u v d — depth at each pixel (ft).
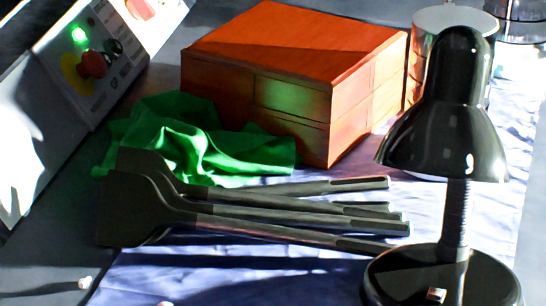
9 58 6.015
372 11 7.596
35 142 5.835
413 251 5.227
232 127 6.138
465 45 4.487
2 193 5.504
